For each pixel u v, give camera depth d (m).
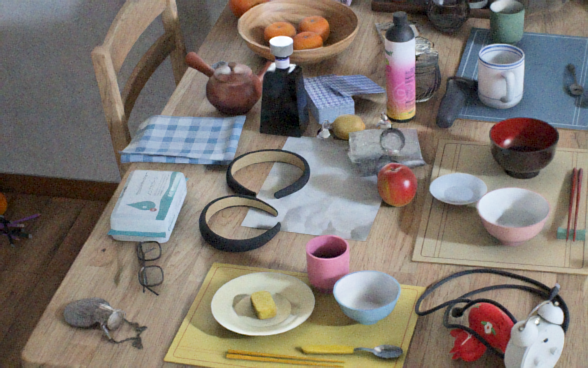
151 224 2.295
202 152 2.543
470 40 2.879
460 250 2.265
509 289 2.180
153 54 3.002
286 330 2.081
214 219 2.374
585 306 2.136
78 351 2.091
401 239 2.305
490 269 2.215
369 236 2.315
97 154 3.688
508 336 2.013
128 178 2.400
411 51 2.546
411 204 2.390
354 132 2.526
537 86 2.708
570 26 2.926
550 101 2.657
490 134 2.428
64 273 3.489
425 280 2.208
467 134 2.575
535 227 2.219
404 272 2.228
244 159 2.498
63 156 3.715
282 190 2.411
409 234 2.316
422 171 2.475
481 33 2.903
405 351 2.058
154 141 2.583
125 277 2.244
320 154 2.533
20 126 3.693
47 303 3.387
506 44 2.650
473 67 2.781
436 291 2.183
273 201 2.411
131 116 3.602
